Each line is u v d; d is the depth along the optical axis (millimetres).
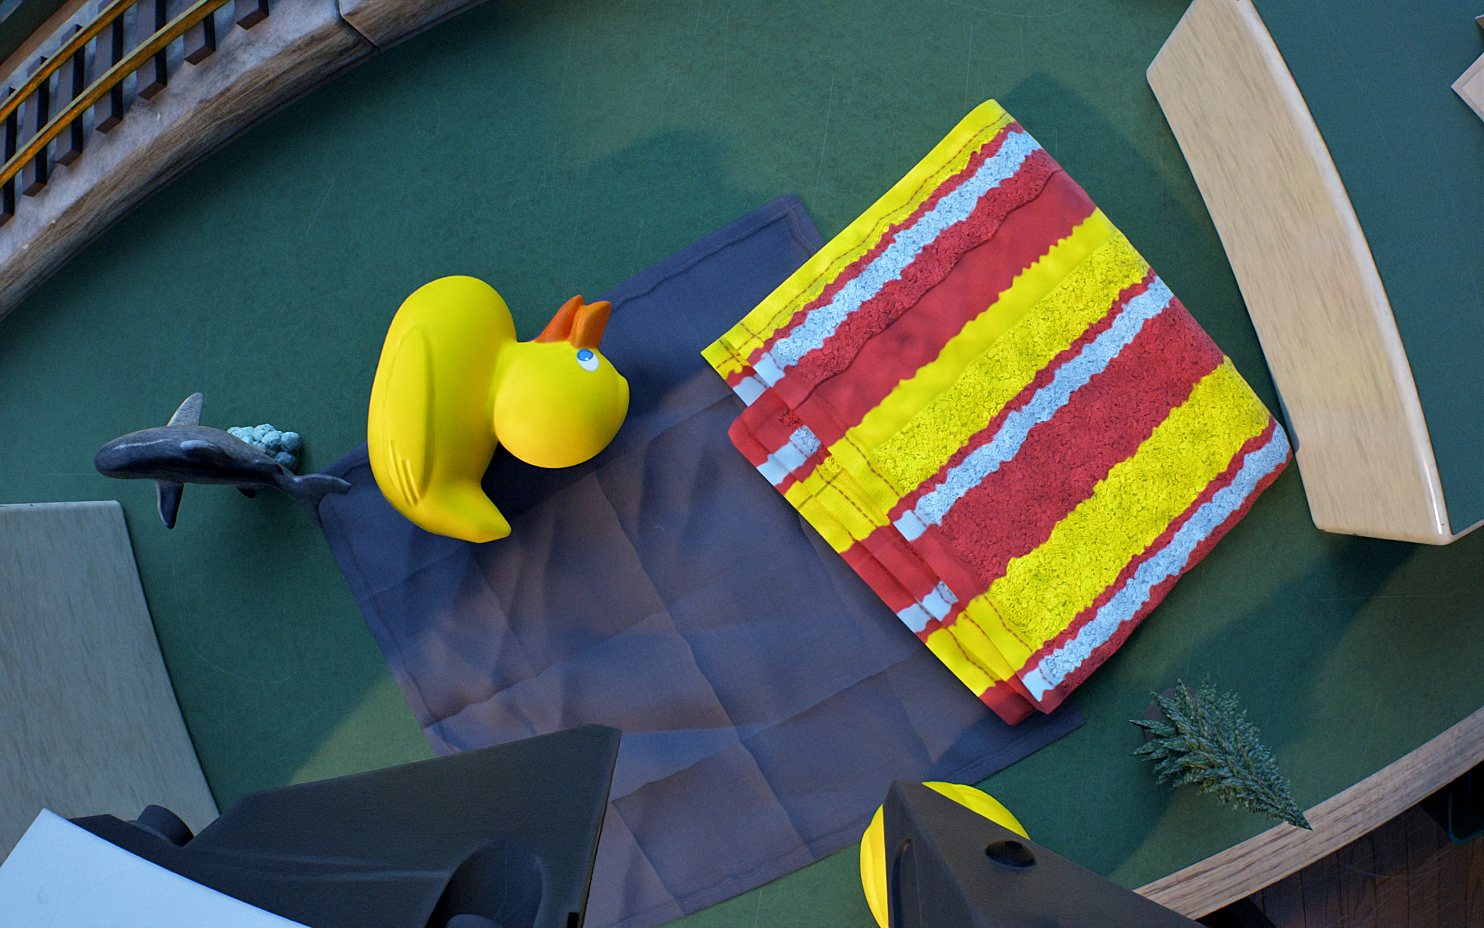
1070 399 312
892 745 336
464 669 353
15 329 385
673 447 343
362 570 357
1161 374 307
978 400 316
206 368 367
